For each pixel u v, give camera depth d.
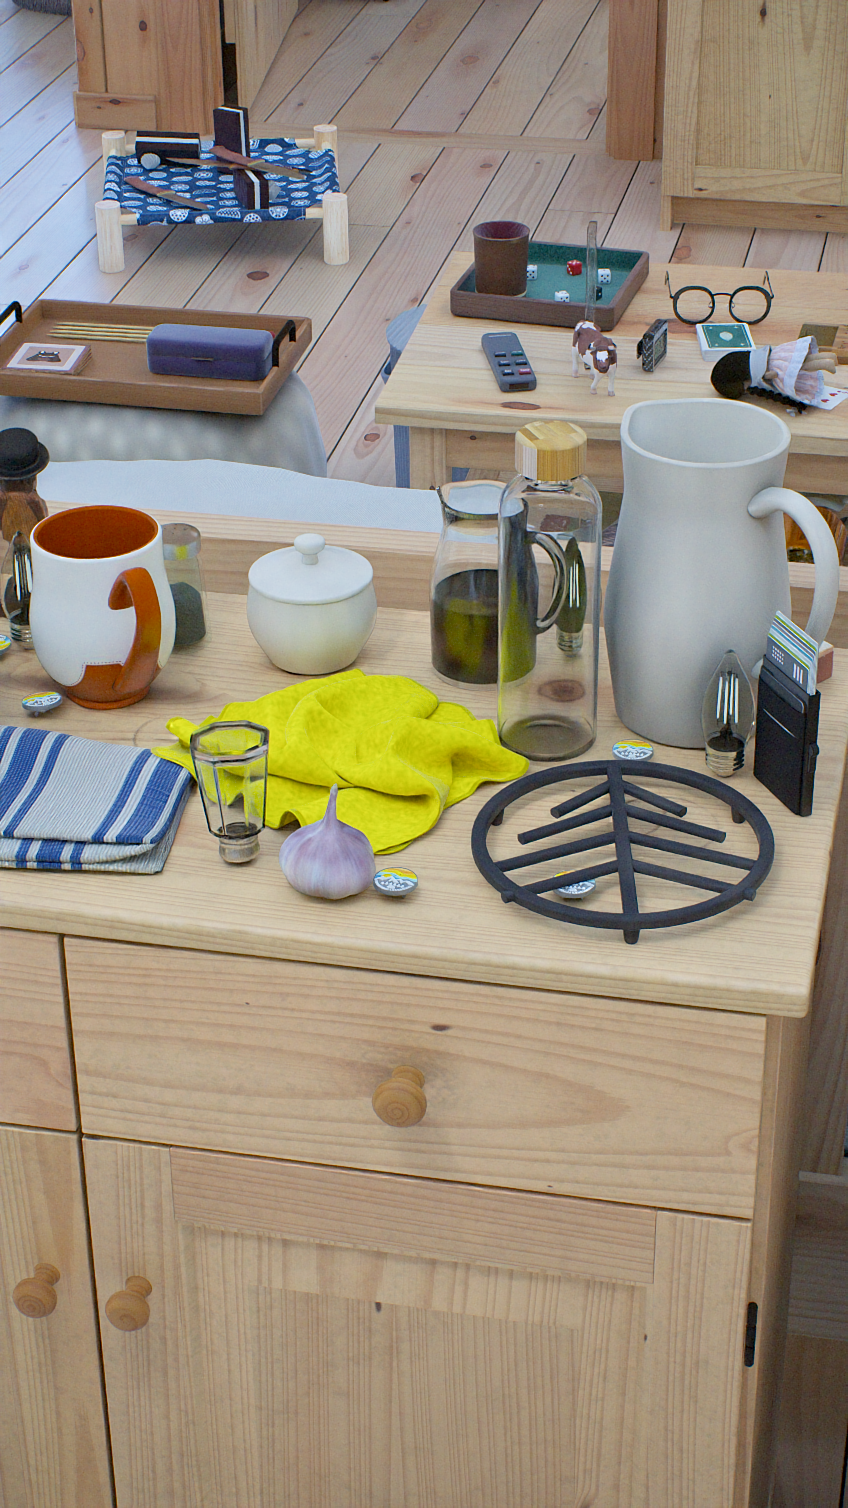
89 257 4.939
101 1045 1.654
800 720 1.652
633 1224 1.637
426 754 1.707
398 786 1.678
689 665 1.712
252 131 5.583
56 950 1.624
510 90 5.815
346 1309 1.724
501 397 3.260
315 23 6.291
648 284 3.587
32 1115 1.695
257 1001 1.611
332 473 4.105
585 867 1.637
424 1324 1.716
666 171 4.954
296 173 4.856
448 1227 1.670
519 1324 1.699
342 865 1.585
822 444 3.158
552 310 3.445
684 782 1.698
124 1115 1.679
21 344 3.643
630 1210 1.632
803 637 1.644
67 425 3.524
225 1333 1.763
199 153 5.090
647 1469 1.738
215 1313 1.757
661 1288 1.658
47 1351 1.798
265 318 3.709
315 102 5.753
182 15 5.439
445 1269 1.697
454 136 5.540
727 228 5.041
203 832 1.676
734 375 3.216
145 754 1.727
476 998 1.576
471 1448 1.763
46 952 1.626
